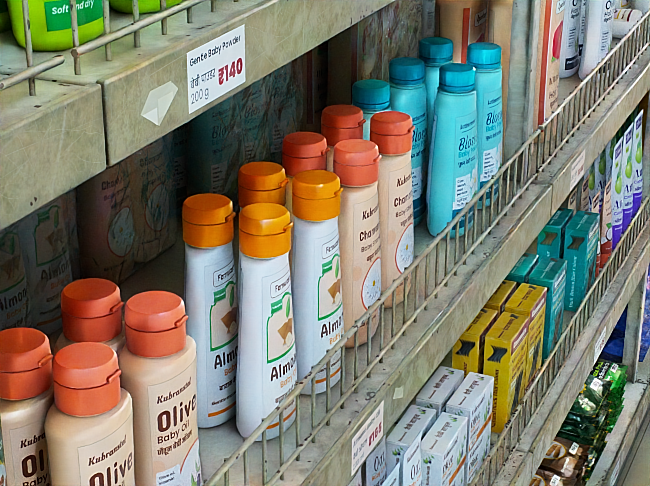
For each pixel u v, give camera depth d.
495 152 1.413
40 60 0.662
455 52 1.520
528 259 1.838
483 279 1.290
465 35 1.512
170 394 0.826
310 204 1.015
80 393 0.751
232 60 0.735
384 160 1.160
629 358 2.500
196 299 0.983
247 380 0.985
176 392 0.830
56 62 0.614
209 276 0.979
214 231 0.969
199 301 0.983
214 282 0.982
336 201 1.022
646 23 2.134
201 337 0.992
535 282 1.785
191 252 0.976
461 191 1.335
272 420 0.912
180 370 0.829
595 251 2.003
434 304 1.220
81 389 0.750
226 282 0.993
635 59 1.924
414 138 1.341
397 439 1.444
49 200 0.597
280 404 0.928
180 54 0.683
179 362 0.825
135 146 0.657
